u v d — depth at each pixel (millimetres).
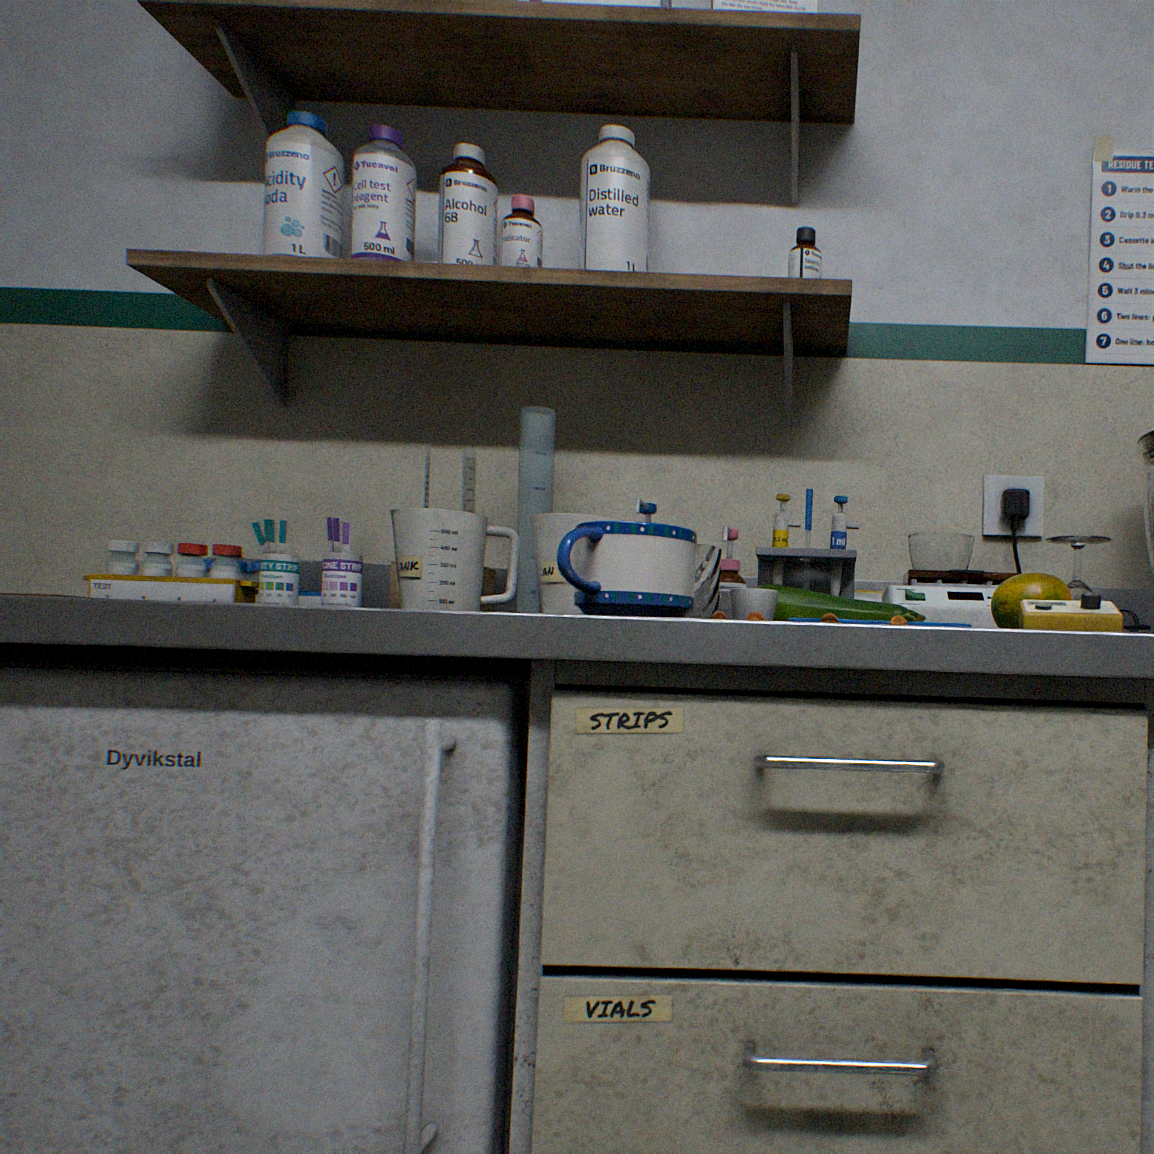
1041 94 1398
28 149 1395
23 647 1030
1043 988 791
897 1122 777
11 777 795
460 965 793
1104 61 1399
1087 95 1398
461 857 794
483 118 1397
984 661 761
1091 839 781
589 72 1298
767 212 1395
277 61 1305
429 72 1314
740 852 780
